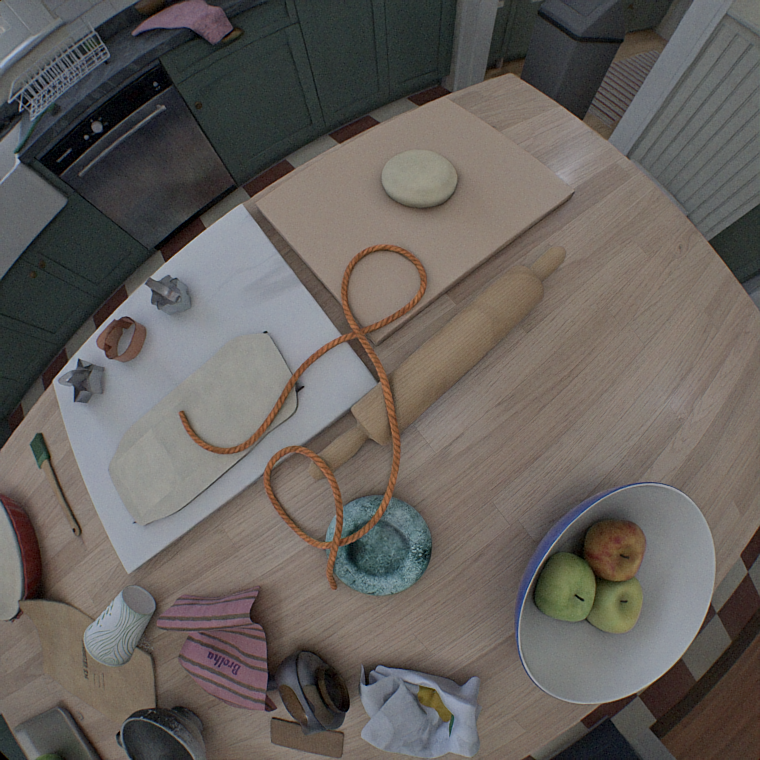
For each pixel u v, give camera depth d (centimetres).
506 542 33.6
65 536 36.2
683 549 25.6
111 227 115.5
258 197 45.1
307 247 40.4
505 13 126.5
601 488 33.8
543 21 104.3
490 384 37.3
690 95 68.2
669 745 81.2
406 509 32.7
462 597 32.6
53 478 37.5
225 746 28.5
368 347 35.1
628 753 66.5
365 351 39.0
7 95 65.6
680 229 40.1
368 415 32.0
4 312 98.0
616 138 107.1
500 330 33.7
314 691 25.7
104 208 104.7
